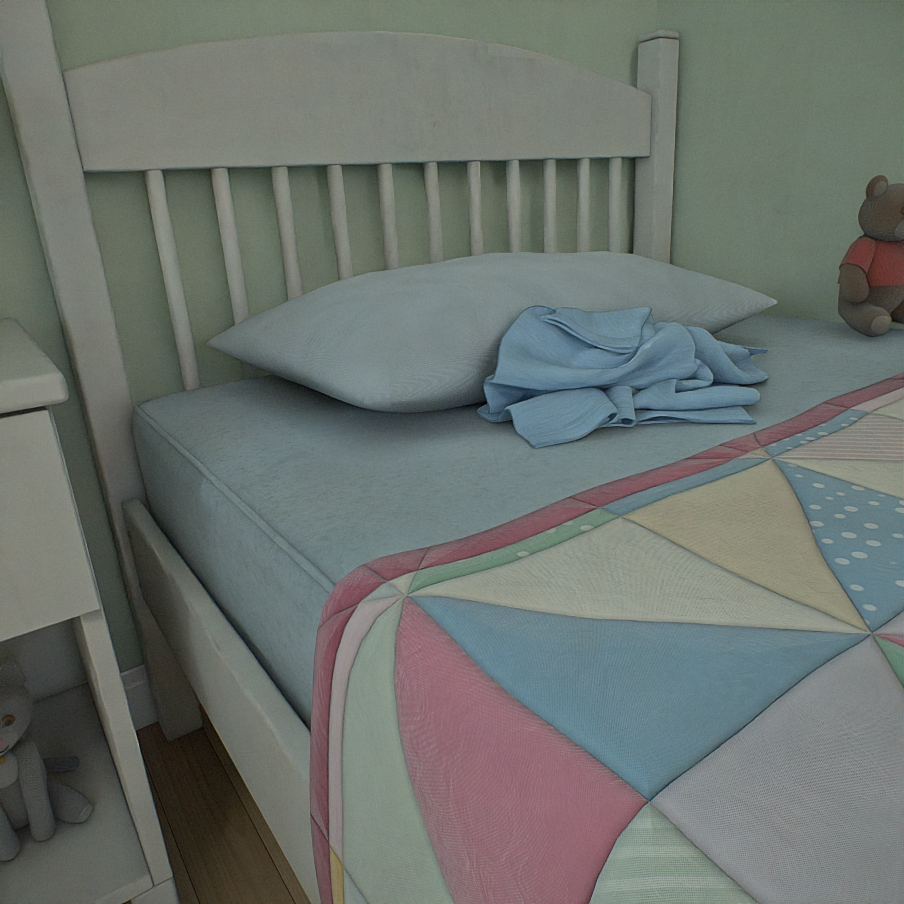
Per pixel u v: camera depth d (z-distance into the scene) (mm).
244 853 809
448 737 278
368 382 582
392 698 306
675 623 325
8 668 666
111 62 762
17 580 513
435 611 330
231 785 907
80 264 780
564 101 1124
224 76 829
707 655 302
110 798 746
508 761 255
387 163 978
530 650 306
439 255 1063
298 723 476
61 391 494
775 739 254
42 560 520
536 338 666
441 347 625
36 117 725
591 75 1142
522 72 1065
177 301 864
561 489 506
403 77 958
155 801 889
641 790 228
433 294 698
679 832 213
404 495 511
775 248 1187
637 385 661
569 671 291
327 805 372
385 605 340
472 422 665
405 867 306
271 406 765
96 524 924
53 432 504
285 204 911
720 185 1242
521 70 1063
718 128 1219
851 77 1030
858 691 276
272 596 492
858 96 1028
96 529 926
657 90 1221
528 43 1125
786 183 1145
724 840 210
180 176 880
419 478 539
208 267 926
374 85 937
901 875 201
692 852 207
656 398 642
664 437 597
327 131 916
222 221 874
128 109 781
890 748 247
